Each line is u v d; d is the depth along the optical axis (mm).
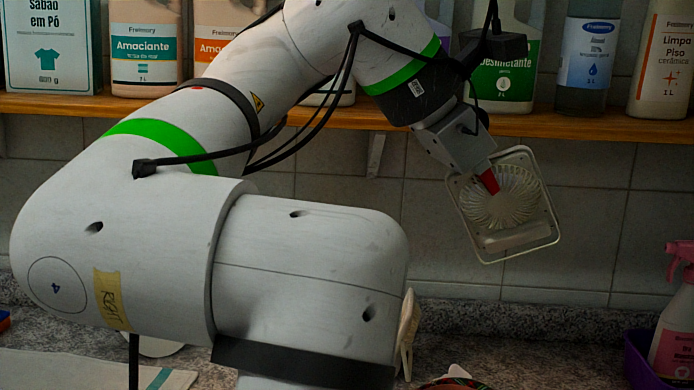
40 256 535
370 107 1242
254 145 707
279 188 1431
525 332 1452
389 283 498
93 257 522
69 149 1445
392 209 1423
